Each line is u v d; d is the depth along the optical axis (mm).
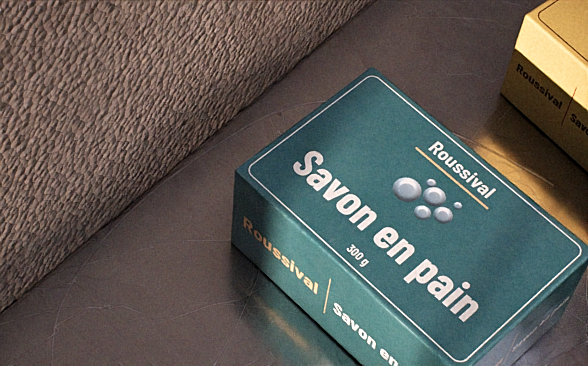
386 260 403
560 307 432
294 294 439
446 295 398
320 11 487
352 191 416
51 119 385
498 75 501
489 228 412
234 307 442
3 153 376
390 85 439
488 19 516
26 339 430
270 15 456
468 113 491
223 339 435
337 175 418
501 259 406
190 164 470
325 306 426
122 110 416
